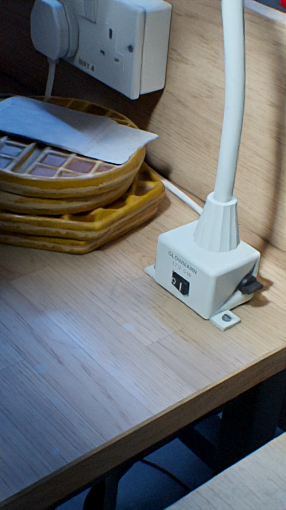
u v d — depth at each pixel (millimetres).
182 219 811
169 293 713
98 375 625
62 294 702
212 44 759
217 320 681
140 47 779
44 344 650
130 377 625
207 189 830
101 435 577
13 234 747
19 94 1018
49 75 870
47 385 613
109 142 775
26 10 978
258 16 707
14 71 1045
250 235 795
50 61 858
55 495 561
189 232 701
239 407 803
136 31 768
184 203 836
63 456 560
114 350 649
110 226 742
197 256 673
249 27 719
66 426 582
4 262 734
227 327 677
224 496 592
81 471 567
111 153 757
